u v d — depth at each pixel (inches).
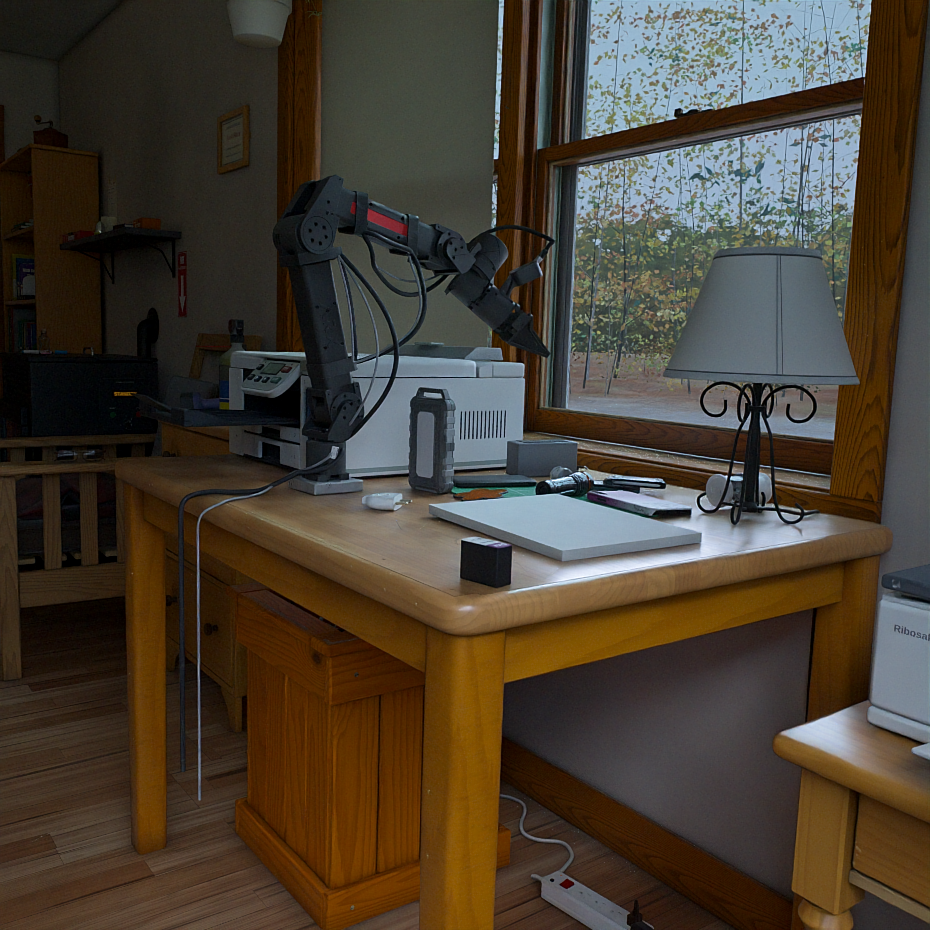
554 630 37.51
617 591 37.45
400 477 62.09
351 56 103.95
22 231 175.87
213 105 128.59
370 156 101.81
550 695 77.27
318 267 53.00
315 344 53.89
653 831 67.76
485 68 84.80
